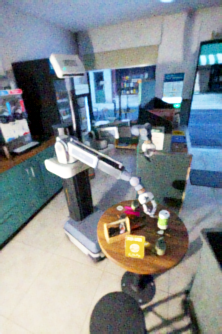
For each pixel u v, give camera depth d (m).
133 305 0.970
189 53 3.264
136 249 0.911
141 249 0.905
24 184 2.048
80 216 1.789
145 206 1.058
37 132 2.798
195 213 2.192
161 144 1.720
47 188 2.451
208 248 0.805
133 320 0.910
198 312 0.991
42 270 1.644
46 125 2.663
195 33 3.099
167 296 1.380
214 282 0.781
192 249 1.740
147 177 1.978
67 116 2.853
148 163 1.886
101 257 1.676
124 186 2.860
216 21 2.933
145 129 1.011
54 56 1.052
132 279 1.499
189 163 1.732
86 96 3.429
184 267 1.581
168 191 1.968
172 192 1.956
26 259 1.761
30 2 2.272
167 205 2.067
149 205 1.302
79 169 1.262
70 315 1.309
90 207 1.872
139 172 1.983
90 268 1.631
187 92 3.579
